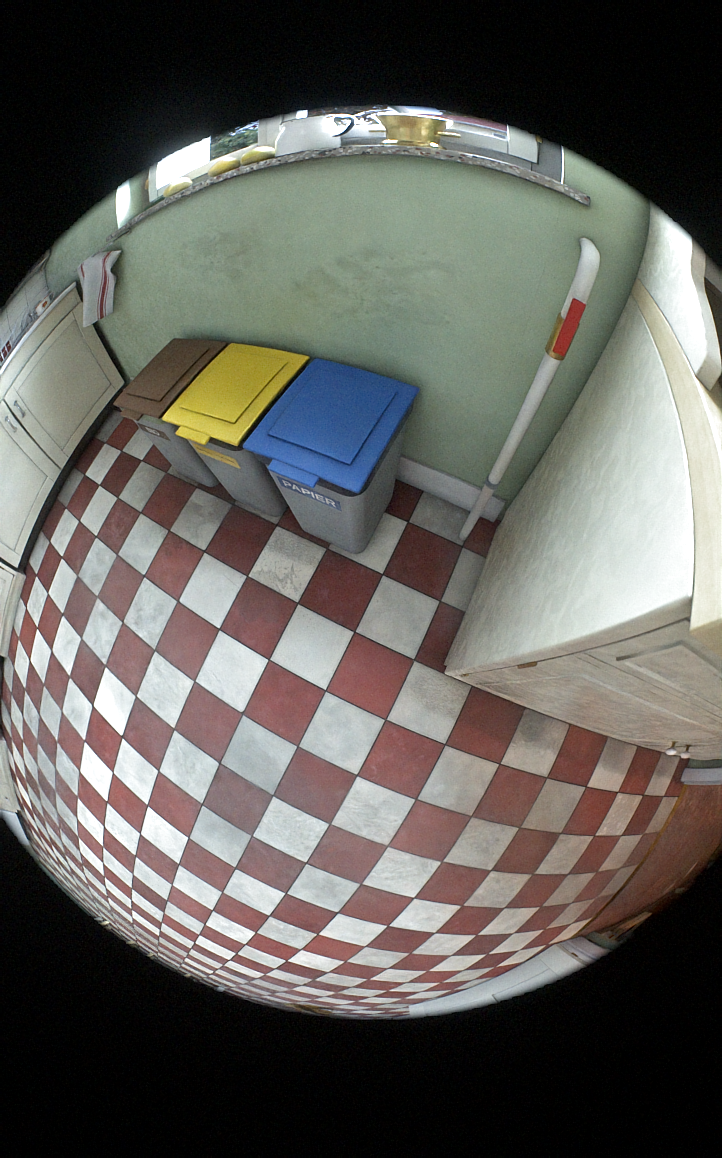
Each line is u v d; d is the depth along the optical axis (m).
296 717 0.861
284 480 0.721
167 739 0.820
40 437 0.810
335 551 1.006
